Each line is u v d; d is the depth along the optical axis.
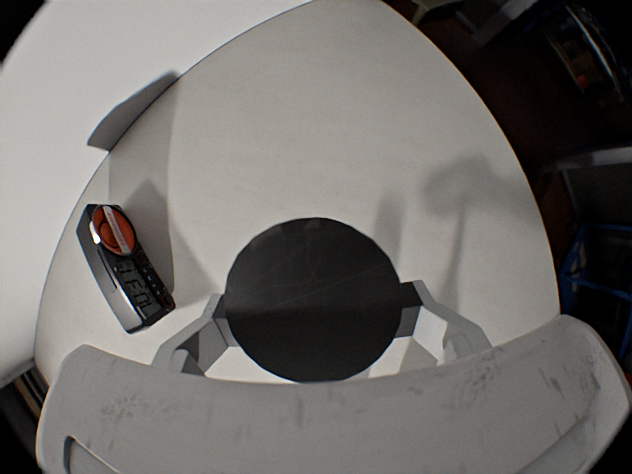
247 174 0.278
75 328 0.285
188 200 0.277
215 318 0.080
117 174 0.268
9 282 0.134
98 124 0.199
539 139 1.020
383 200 0.286
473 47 0.950
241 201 0.280
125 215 0.267
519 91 0.985
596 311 0.709
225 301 0.075
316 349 0.075
